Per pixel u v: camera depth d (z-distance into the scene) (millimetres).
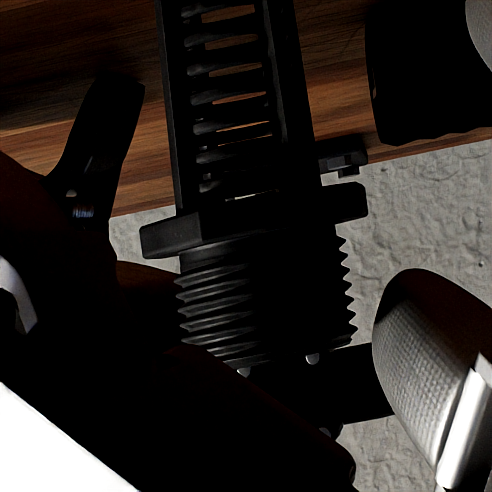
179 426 126
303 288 231
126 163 612
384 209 1163
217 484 121
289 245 230
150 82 410
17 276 140
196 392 132
